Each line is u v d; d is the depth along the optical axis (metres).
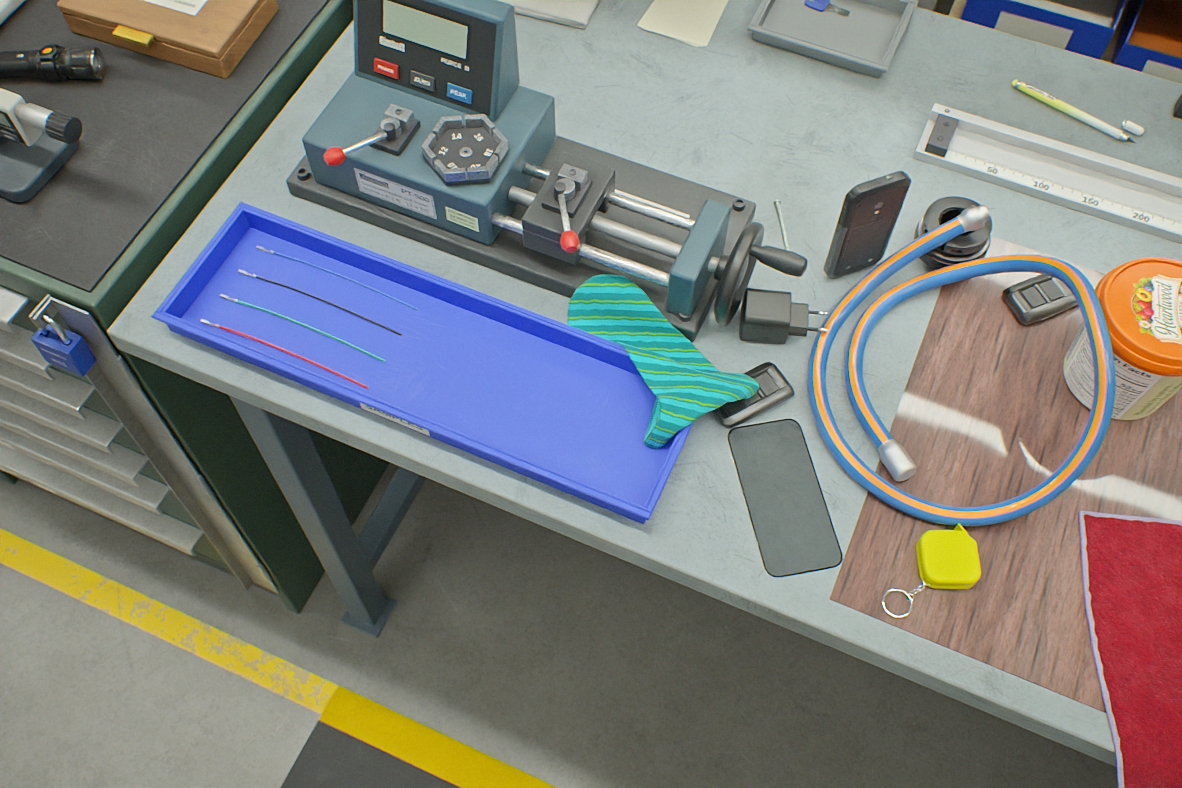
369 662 1.833
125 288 1.134
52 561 1.918
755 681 1.820
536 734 1.777
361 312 1.086
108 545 1.934
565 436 1.020
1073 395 1.047
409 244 1.132
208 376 1.060
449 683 1.817
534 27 1.287
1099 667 0.917
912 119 1.219
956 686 0.914
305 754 1.751
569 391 1.043
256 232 1.134
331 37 1.322
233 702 1.801
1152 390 0.977
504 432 1.022
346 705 1.789
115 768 1.750
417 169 1.071
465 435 0.991
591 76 1.249
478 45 1.054
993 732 1.782
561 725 1.784
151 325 1.083
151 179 1.173
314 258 1.118
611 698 1.806
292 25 1.287
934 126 1.180
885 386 1.052
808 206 1.158
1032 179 1.161
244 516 1.558
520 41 1.276
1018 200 1.163
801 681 1.820
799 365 1.063
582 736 1.776
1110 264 1.123
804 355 1.068
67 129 1.075
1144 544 0.970
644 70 1.254
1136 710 0.898
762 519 0.983
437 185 1.061
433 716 1.791
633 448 1.014
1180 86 1.243
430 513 1.965
